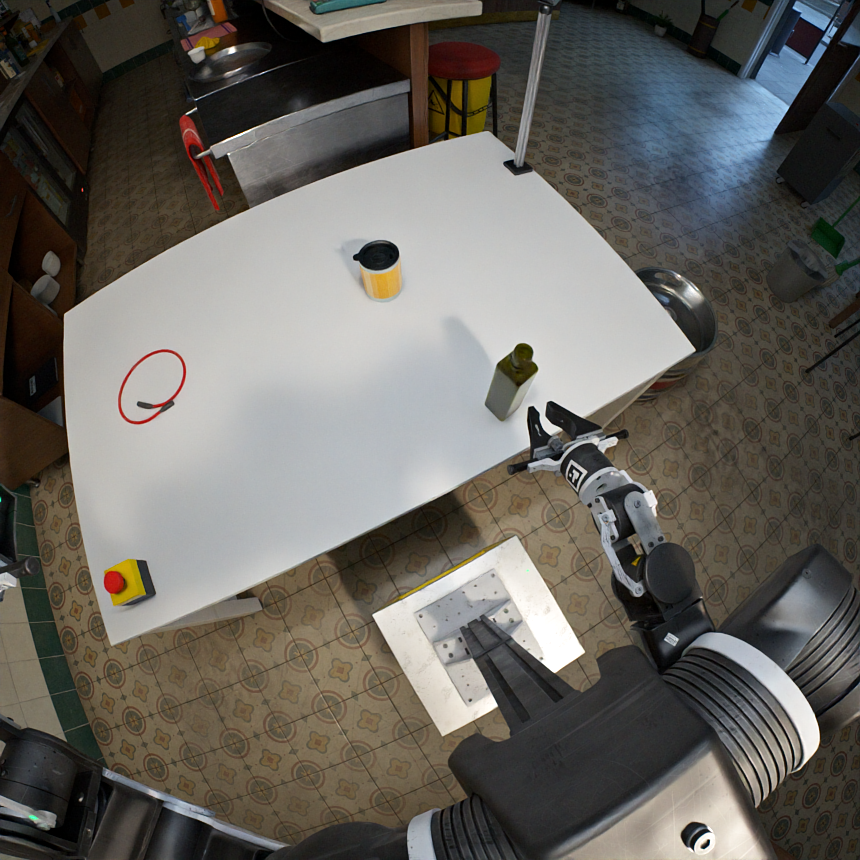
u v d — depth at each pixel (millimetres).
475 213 904
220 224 920
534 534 1330
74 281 1644
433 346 774
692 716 127
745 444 1421
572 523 1339
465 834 137
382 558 1311
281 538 652
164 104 2563
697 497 1354
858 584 1169
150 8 2619
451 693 757
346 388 746
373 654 1200
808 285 1495
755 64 2775
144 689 1123
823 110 1462
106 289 865
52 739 162
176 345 791
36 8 1905
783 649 143
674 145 2170
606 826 98
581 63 2628
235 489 682
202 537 651
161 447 710
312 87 850
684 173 2048
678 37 3189
